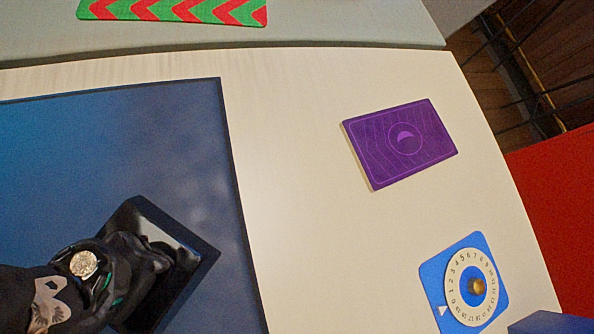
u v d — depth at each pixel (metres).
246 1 0.243
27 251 0.125
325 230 0.185
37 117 0.153
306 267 0.172
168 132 0.177
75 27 0.186
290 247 0.174
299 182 0.193
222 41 0.224
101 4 0.198
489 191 0.244
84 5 0.193
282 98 0.216
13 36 0.168
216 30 0.223
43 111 0.156
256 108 0.205
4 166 0.136
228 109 0.198
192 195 0.167
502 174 0.259
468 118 0.275
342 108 0.229
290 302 0.161
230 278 0.155
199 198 0.167
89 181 0.151
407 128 0.234
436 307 0.183
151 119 0.177
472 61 1.621
